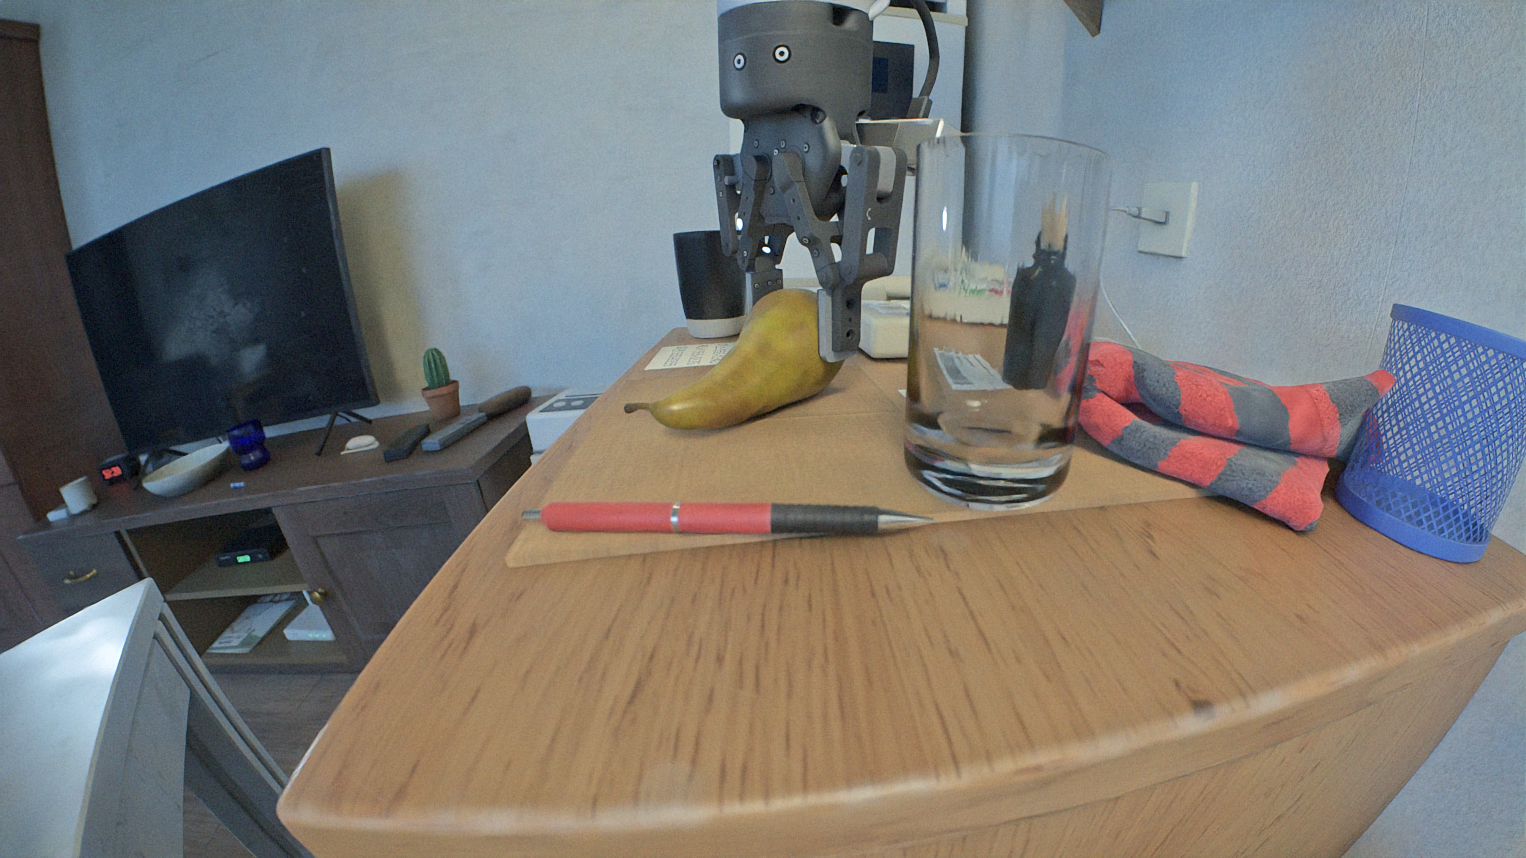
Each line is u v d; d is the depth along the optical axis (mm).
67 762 66
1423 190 216
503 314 1097
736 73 194
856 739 108
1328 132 266
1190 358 452
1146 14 399
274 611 992
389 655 115
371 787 82
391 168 854
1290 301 334
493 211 979
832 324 264
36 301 476
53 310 532
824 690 120
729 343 487
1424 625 142
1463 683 200
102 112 447
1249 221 356
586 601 143
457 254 999
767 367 255
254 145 694
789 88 194
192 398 744
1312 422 197
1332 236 287
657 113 972
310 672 942
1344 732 172
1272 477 196
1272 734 126
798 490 201
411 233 941
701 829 92
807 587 154
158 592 155
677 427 232
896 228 231
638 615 139
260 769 197
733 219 286
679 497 193
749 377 248
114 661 104
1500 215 176
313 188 669
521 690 112
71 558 566
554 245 1055
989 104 785
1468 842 212
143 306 605
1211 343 423
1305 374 333
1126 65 449
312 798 76
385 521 796
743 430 259
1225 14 313
